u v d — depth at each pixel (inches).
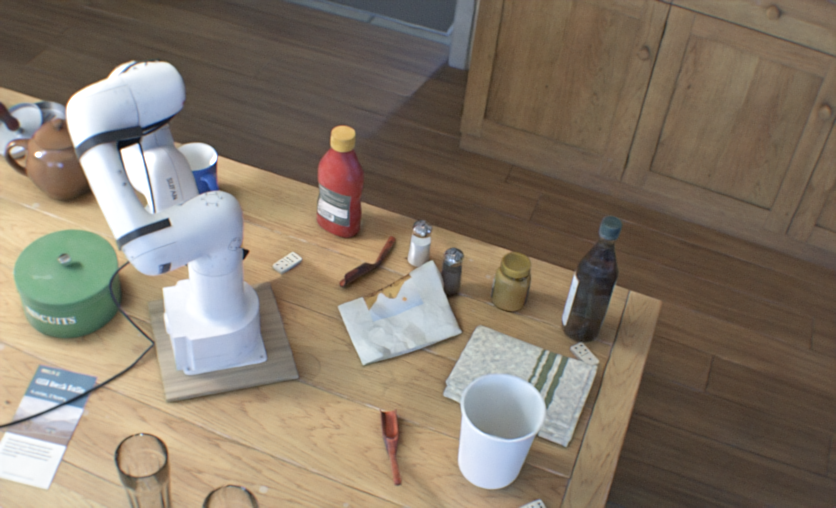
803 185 110.94
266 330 61.61
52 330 59.27
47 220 67.10
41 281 58.59
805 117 105.74
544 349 62.77
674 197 118.68
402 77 137.20
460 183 121.88
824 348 108.00
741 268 116.13
